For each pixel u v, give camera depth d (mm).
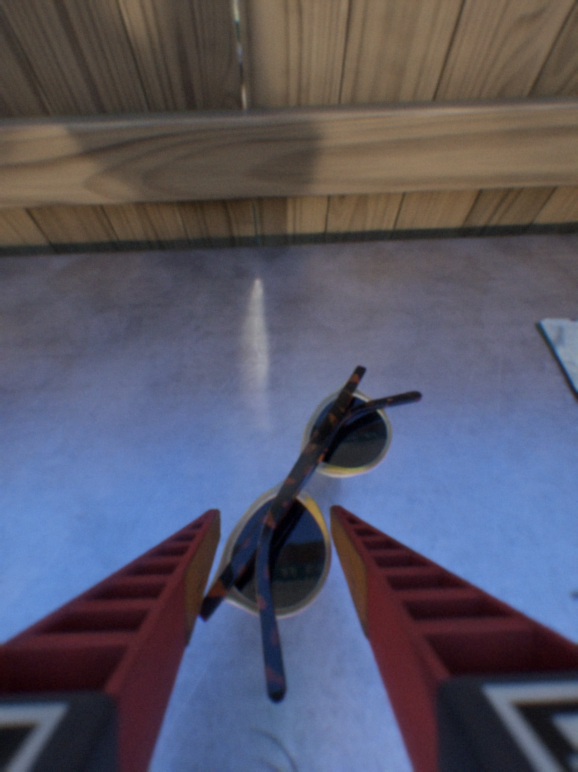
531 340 292
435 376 272
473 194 411
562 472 223
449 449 234
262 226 439
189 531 108
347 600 184
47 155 329
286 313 320
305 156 338
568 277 341
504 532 202
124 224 429
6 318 325
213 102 321
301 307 324
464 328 303
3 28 274
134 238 447
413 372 275
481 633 58
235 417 253
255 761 149
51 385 275
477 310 316
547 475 222
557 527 203
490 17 278
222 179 355
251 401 262
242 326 311
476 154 342
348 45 291
